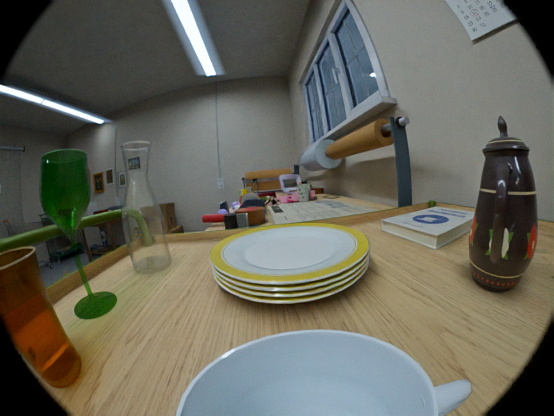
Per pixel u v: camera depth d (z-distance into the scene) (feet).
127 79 5.487
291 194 3.695
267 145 8.749
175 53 5.100
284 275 0.524
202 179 8.615
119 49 3.493
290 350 0.202
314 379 0.203
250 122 8.576
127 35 3.061
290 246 0.857
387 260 0.738
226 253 0.750
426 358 0.208
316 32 3.737
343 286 0.516
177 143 8.331
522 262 0.166
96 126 7.584
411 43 1.264
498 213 0.224
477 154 0.949
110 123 7.721
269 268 0.644
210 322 0.465
